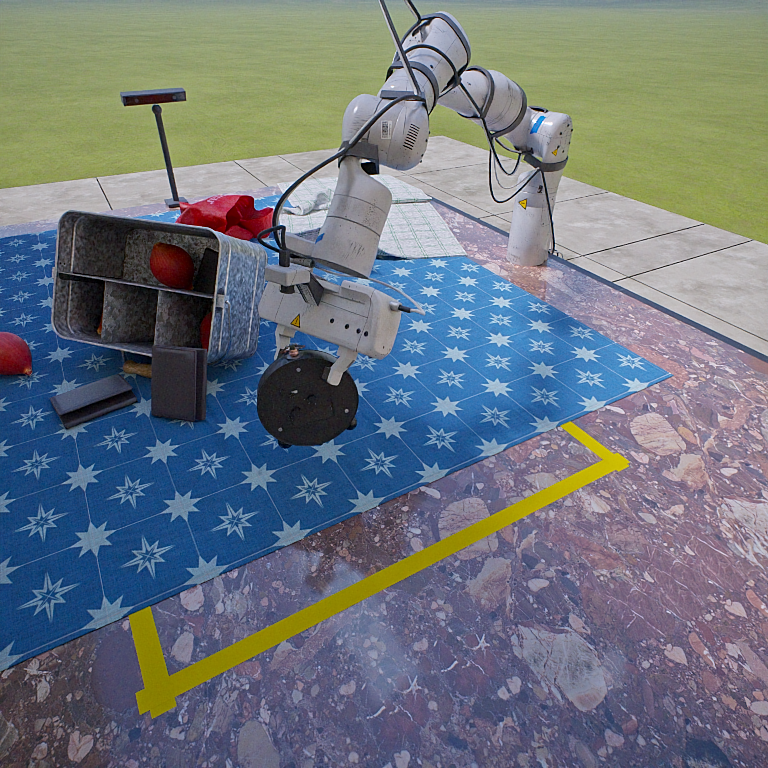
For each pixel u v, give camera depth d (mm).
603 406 868
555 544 651
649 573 620
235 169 4890
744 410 863
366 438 801
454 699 508
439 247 1390
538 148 1163
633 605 587
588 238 3569
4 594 591
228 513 685
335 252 627
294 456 769
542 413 852
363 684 518
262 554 635
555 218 3881
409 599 591
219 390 895
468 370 947
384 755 470
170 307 869
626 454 779
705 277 3091
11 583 602
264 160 5150
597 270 3159
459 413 850
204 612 577
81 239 917
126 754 470
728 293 2928
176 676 523
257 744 477
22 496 706
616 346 1014
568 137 1160
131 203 4096
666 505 702
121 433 807
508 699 508
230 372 937
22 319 1083
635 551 644
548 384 915
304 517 681
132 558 630
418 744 477
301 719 493
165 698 507
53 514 682
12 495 707
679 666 534
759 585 608
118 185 4469
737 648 549
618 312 1125
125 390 850
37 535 655
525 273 1278
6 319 1082
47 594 592
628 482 735
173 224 813
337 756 470
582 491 721
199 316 949
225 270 822
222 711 498
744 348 1020
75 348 997
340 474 741
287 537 655
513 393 894
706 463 765
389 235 1456
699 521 681
